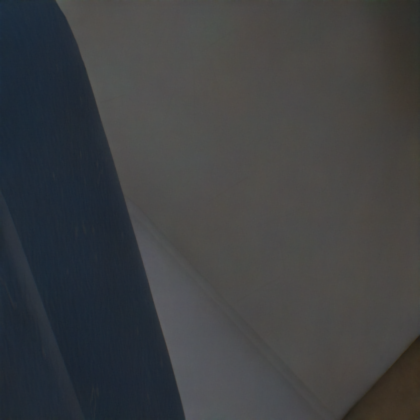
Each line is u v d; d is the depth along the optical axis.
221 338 0.253
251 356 0.261
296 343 0.268
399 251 0.278
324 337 0.274
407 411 0.282
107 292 0.054
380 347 0.288
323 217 0.257
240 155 0.235
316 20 0.232
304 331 0.268
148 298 0.063
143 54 0.211
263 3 0.222
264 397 0.269
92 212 0.053
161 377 0.063
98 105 0.209
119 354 0.054
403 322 0.290
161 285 0.236
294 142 0.242
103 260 0.054
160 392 0.062
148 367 0.060
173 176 0.226
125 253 0.058
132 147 0.218
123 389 0.054
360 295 0.275
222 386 0.259
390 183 0.266
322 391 0.281
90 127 0.055
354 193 0.260
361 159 0.257
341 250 0.265
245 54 0.225
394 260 0.278
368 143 0.256
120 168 0.218
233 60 0.224
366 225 0.266
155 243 0.230
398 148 0.263
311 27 0.232
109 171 0.057
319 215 0.256
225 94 0.226
